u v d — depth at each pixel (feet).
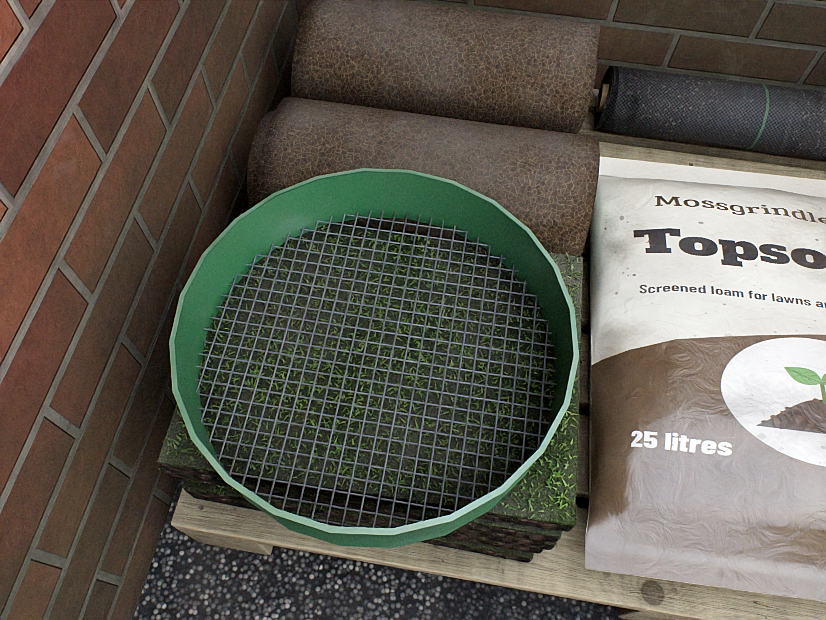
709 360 2.498
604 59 3.740
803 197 2.972
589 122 3.558
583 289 3.062
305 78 3.089
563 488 2.057
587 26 3.064
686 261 2.705
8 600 1.932
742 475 2.329
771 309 2.598
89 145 1.992
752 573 2.331
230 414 2.121
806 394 2.427
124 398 2.449
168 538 2.973
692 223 2.800
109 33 2.008
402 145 2.689
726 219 2.808
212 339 2.287
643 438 2.386
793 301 2.615
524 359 2.264
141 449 2.654
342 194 2.391
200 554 2.942
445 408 2.177
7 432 1.814
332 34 3.035
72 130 1.899
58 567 2.174
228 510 2.570
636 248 2.775
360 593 2.874
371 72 3.045
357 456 2.054
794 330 2.553
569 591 2.446
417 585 2.892
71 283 2.007
